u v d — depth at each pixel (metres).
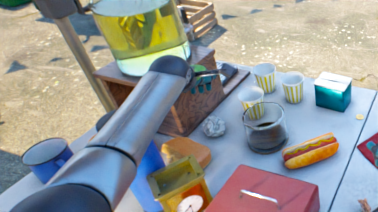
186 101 0.906
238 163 0.861
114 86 0.923
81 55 1.164
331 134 0.891
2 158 1.788
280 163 0.863
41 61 2.578
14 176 1.693
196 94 0.939
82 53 1.164
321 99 1.028
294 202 0.676
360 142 0.927
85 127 1.989
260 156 0.881
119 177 0.422
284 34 2.990
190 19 2.769
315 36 2.966
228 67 0.689
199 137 0.935
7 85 2.321
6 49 2.720
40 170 0.767
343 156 0.885
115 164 0.426
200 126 0.972
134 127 0.486
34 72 2.455
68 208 0.344
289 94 1.032
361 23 3.193
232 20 3.214
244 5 3.515
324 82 1.008
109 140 0.450
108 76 0.859
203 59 0.941
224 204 0.670
